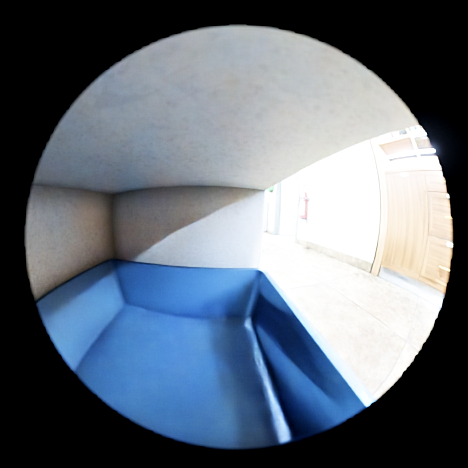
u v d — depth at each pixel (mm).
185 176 167
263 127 60
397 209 347
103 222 175
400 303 174
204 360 126
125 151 63
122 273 191
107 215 188
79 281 79
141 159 88
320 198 1296
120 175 110
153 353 109
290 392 52
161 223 232
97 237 157
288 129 57
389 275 416
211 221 248
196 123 55
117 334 107
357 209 771
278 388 72
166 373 82
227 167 139
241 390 76
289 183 2575
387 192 415
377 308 251
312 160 91
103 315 113
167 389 54
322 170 1179
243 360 132
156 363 92
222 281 225
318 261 987
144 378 55
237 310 237
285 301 132
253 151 96
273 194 2805
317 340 67
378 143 338
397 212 350
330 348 53
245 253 269
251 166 132
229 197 244
